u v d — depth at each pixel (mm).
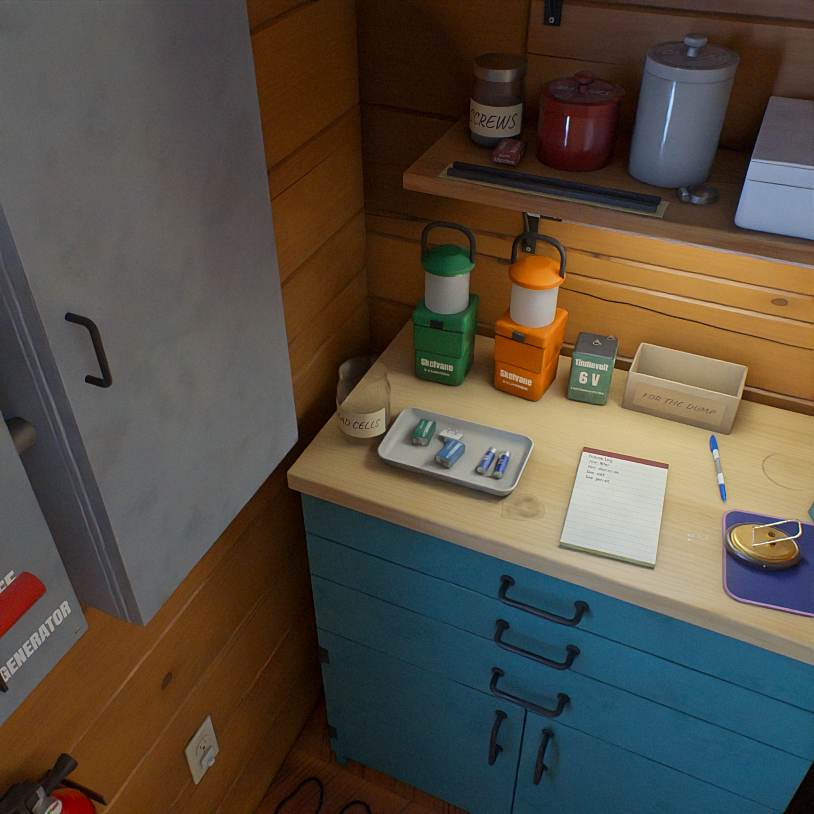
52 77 677
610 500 1224
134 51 751
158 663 1288
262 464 1178
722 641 1123
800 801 1632
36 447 861
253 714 1674
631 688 1263
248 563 1478
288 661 1769
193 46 821
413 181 1162
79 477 863
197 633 1376
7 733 1013
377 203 1511
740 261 1298
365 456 1312
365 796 1839
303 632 1804
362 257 1577
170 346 910
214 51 851
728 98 1062
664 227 1051
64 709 1102
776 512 1216
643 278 1381
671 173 1101
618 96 1122
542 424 1366
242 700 1610
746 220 1018
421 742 1632
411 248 1538
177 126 829
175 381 936
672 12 1141
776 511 1217
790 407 1409
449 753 1611
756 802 1300
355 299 1598
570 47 1218
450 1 1249
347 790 1849
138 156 789
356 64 1364
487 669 1393
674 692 1226
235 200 951
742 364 1399
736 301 1338
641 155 1113
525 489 1254
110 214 775
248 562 1477
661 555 1156
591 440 1336
